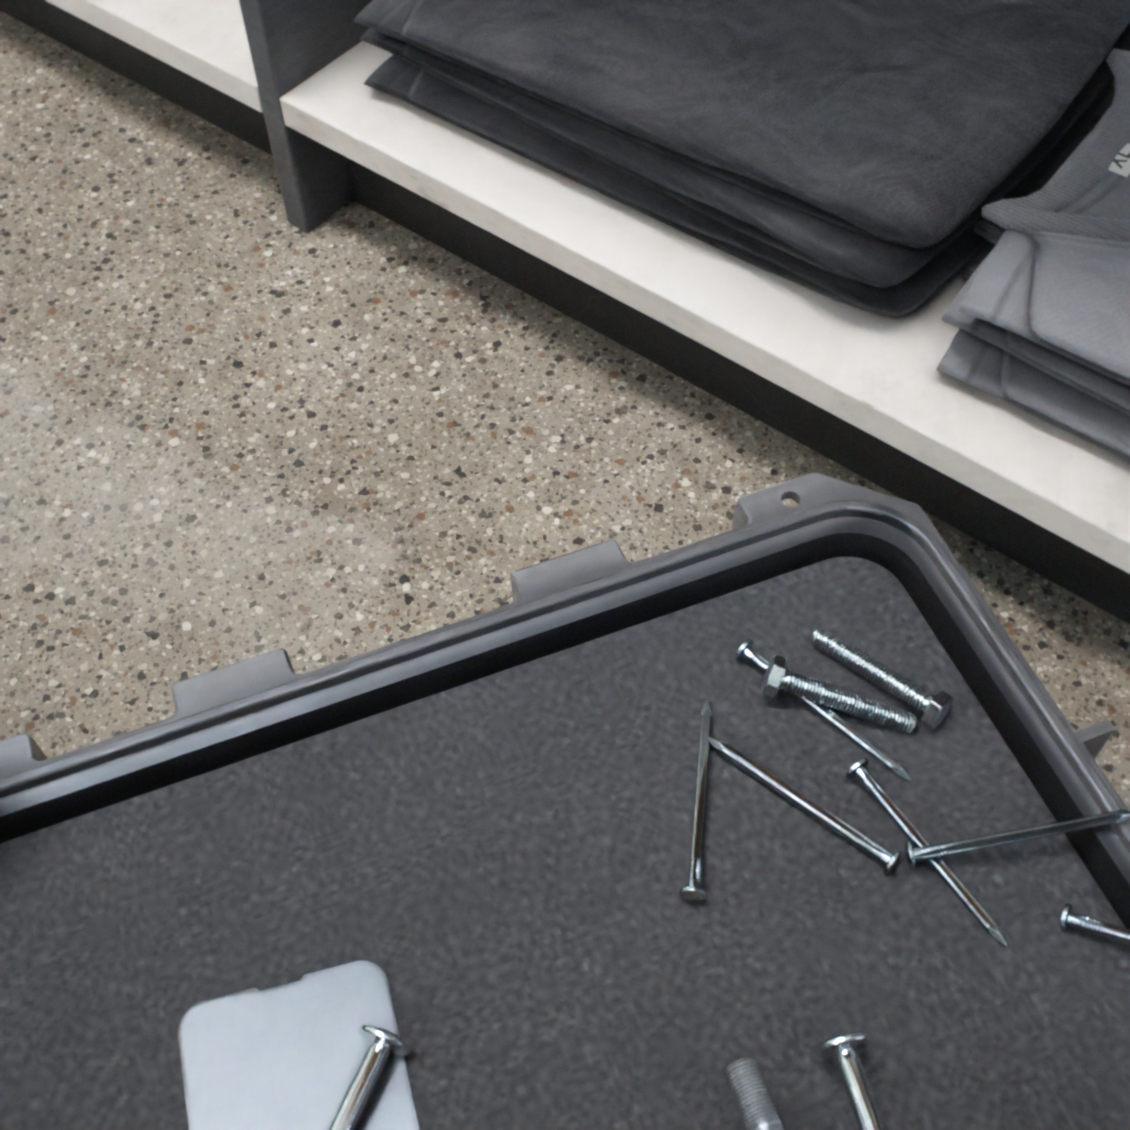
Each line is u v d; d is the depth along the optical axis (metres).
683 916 0.446
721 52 0.667
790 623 0.510
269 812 0.471
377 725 0.489
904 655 0.501
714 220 0.647
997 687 0.482
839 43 0.672
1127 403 0.556
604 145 0.653
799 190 0.598
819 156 0.609
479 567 0.676
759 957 0.438
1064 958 0.435
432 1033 0.426
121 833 0.467
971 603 0.496
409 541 0.686
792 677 0.480
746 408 0.726
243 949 0.443
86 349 0.768
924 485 0.676
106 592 0.672
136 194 0.844
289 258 0.807
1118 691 0.629
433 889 0.453
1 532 0.695
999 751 0.478
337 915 0.449
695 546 0.513
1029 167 0.647
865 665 0.489
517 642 0.497
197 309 0.784
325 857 0.461
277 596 0.669
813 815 0.461
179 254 0.811
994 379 0.597
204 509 0.700
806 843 0.460
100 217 0.832
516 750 0.483
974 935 0.440
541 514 0.694
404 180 0.715
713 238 0.655
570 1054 0.422
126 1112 0.414
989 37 0.670
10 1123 0.413
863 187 0.595
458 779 0.477
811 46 0.670
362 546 0.685
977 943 0.439
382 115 0.727
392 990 0.434
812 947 0.439
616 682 0.497
